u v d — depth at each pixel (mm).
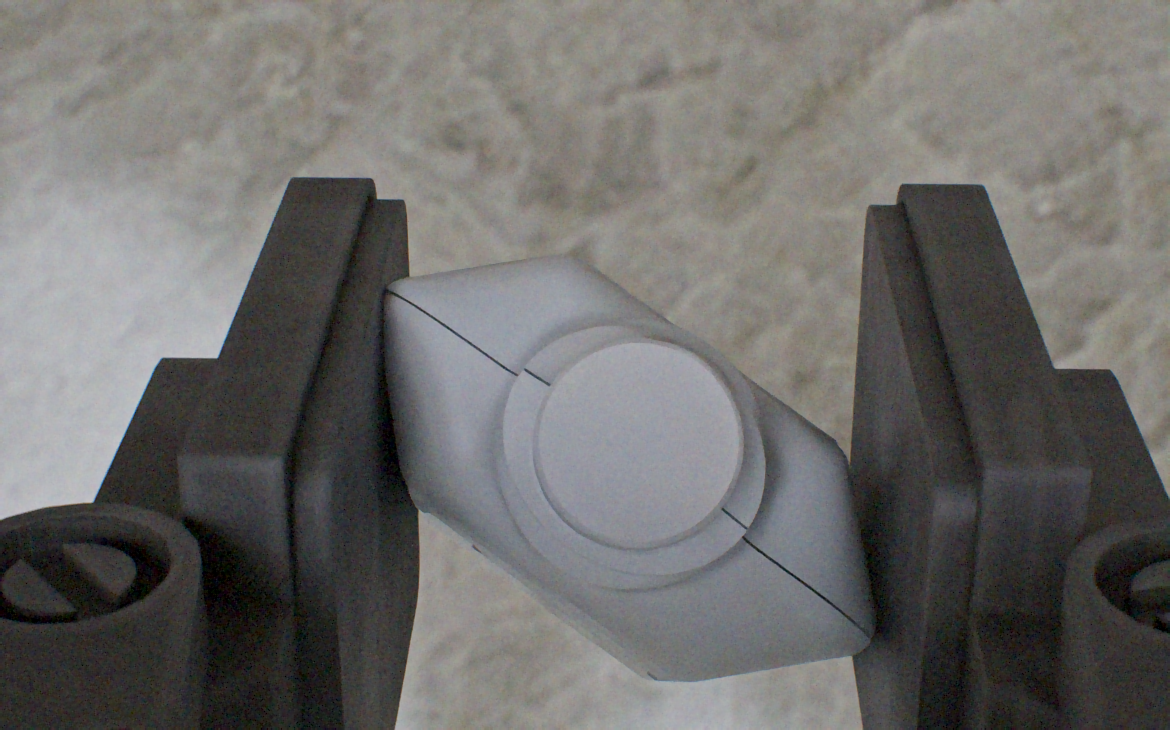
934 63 333
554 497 114
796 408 332
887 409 125
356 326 119
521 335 124
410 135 331
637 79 332
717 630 123
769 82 332
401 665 139
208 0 331
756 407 121
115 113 330
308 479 106
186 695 92
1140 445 121
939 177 333
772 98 332
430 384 124
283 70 331
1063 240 333
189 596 97
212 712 100
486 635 331
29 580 99
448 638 331
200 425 106
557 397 115
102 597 99
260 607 106
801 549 123
